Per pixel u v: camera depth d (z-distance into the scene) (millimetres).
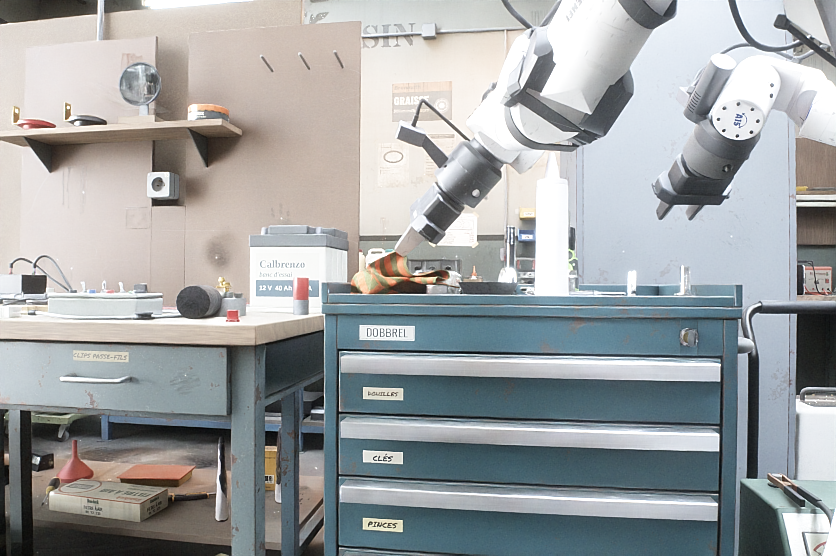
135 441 3429
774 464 1526
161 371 901
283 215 1505
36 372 933
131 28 1621
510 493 838
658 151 1578
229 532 1664
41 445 3292
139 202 1564
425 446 877
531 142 685
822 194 3270
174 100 1599
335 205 1486
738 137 771
